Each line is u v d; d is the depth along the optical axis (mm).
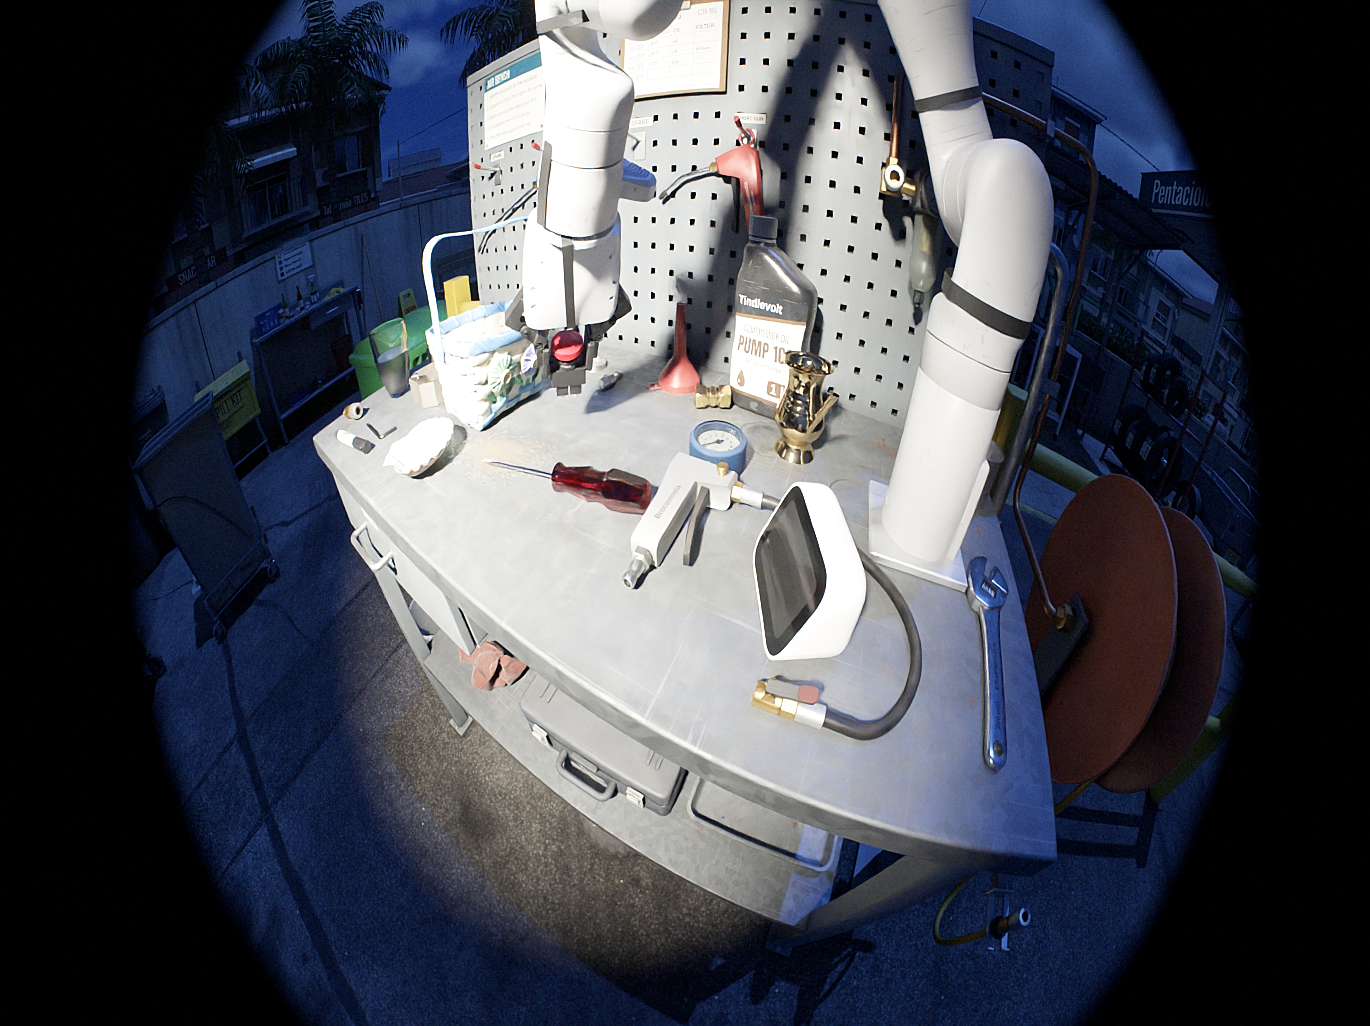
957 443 287
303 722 829
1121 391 2958
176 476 607
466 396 463
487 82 561
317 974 338
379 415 554
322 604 1210
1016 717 228
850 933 669
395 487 408
